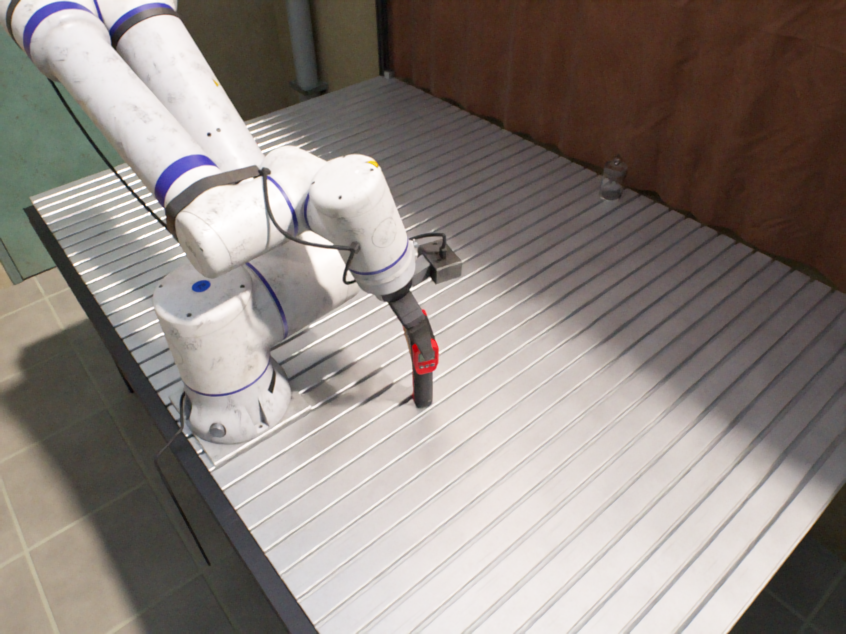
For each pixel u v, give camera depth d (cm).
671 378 120.0
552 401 116.7
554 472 106.7
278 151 93.2
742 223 151.5
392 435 112.7
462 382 120.8
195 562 182.6
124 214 168.7
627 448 109.9
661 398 116.4
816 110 126.1
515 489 103.2
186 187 83.4
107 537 188.9
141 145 86.6
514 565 93.6
